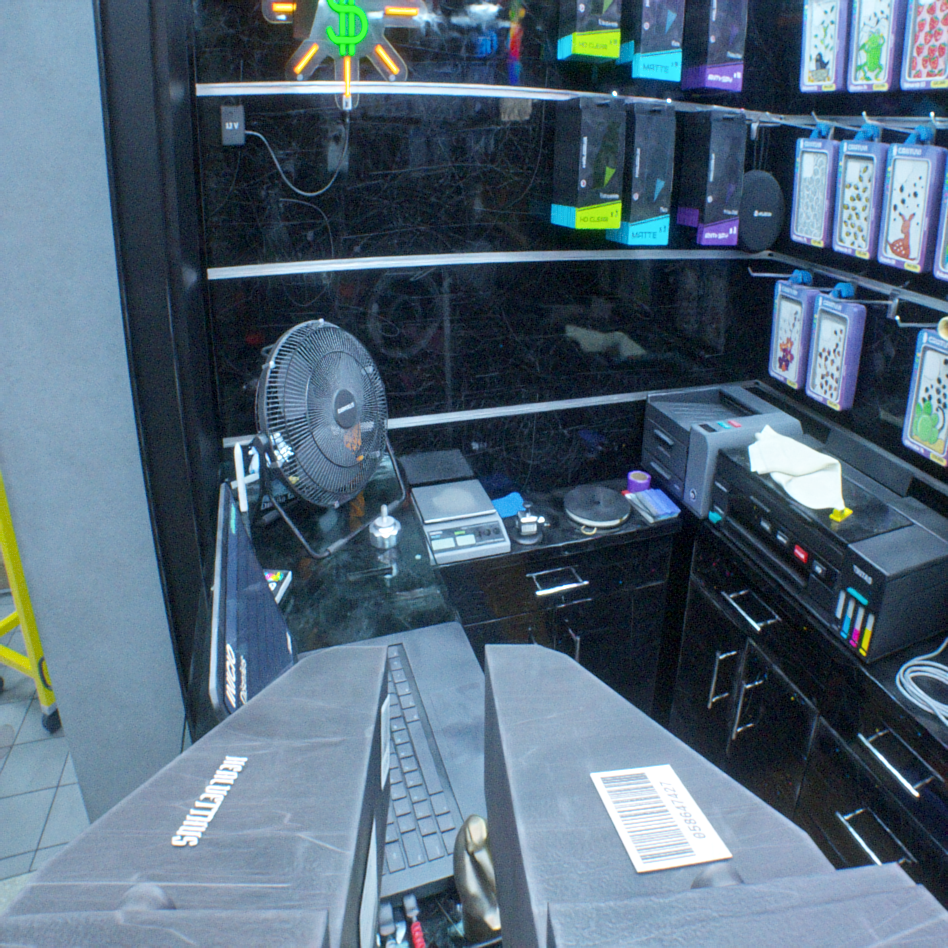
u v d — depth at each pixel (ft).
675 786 0.258
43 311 4.141
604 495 5.026
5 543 5.770
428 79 4.084
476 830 1.645
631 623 4.997
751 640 4.255
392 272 4.355
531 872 0.211
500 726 0.307
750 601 4.245
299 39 3.758
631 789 0.256
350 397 3.489
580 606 4.777
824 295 4.606
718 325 5.359
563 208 4.396
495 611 4.534
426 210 4.317
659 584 4.984
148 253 3.147
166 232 3.159
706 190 4.548
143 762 5.300
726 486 4.398
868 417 4.479
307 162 3.979
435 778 2.105
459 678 2.532
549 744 0.292
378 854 0.307
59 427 4.376
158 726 5.259
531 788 0.258
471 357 4.709
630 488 5.107
